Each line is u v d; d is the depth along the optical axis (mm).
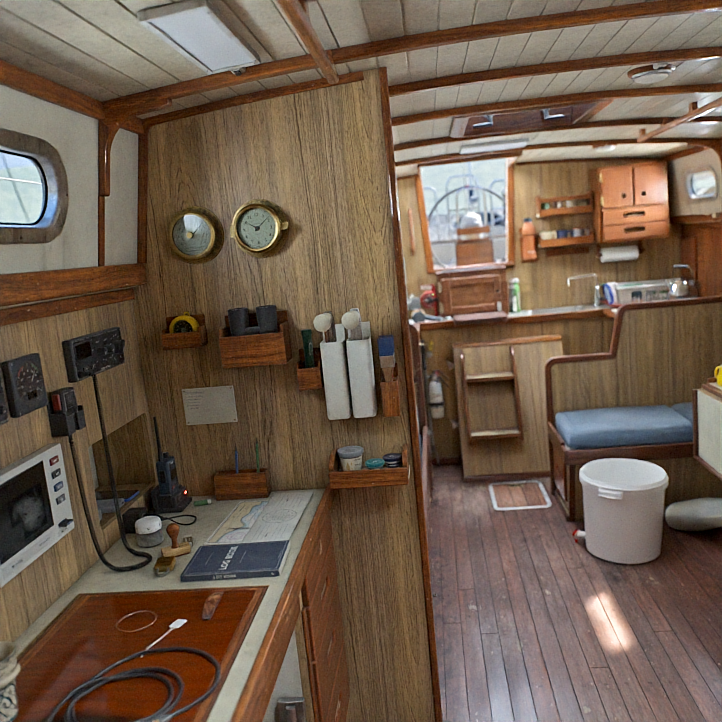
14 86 1283
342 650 1991
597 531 3121
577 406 3864
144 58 1399
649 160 4603
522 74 1975
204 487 2029
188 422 1996
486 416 4381
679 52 1927
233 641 1240
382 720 2104
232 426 1990
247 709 1033
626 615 2677
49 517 1410
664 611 2678
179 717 1039
